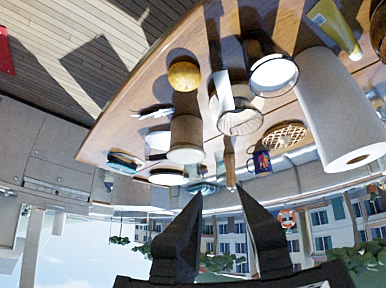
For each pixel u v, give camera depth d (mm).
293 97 411
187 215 132
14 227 1216
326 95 231
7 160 1013
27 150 1171
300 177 1631
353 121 188
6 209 1221
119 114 485
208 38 284
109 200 2165
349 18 205
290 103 435
